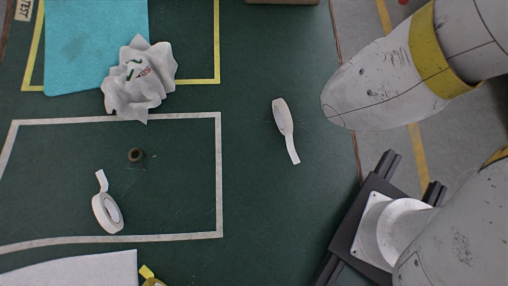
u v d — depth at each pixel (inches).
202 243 20.56
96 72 24.06
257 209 21.64
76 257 19.32
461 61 7.87
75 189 20.94
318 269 20.43
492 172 4.96
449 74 7.60
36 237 19.67
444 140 57.55
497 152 5.22
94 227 20.21
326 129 24.22
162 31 26.05
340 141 23.97
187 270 19.89
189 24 26.52
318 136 23.96
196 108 23.88
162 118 23.34
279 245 20.95
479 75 8.04
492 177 4.91
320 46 26.90
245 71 25.39
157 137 22.81
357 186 22.85
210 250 20.46
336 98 11.82
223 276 19.97
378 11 67.13
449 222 6.10
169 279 19.58
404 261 9.02
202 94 24.34
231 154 22.85
